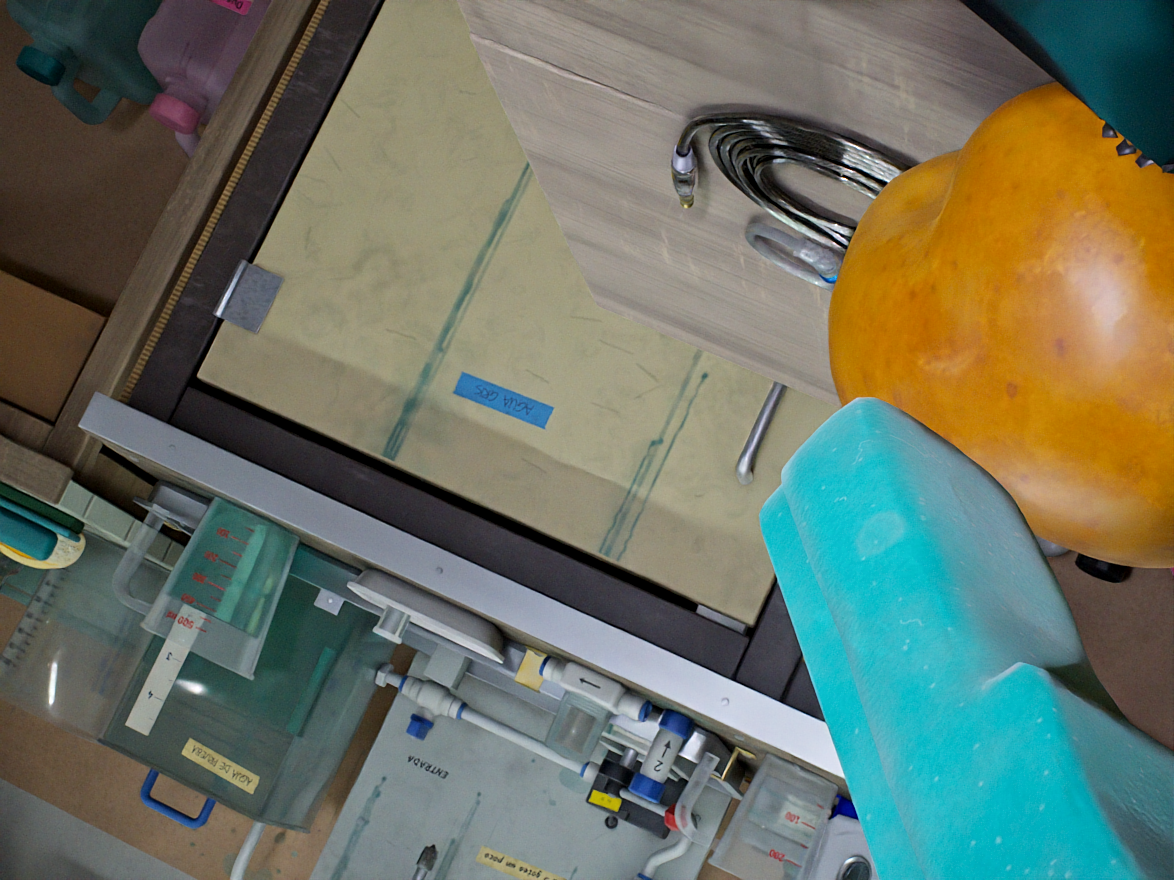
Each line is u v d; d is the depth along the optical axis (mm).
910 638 130
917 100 413
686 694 1652
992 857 114
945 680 125
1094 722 119
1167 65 100
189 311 1807
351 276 1795
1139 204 329
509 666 1816
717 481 1715
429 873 2133
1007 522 148
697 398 1732
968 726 120
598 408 1741
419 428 1758
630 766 1924
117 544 2256
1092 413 331
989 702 120
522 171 1795
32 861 2396
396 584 1733
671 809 1884
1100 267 328
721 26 422
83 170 2574
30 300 1973
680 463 1722
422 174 1807
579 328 1758
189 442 1752
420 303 1782
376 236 1800
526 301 1769
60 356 1957
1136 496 337
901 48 393
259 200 1821
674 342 1745
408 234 1797
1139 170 331
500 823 2134
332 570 1855
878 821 124
